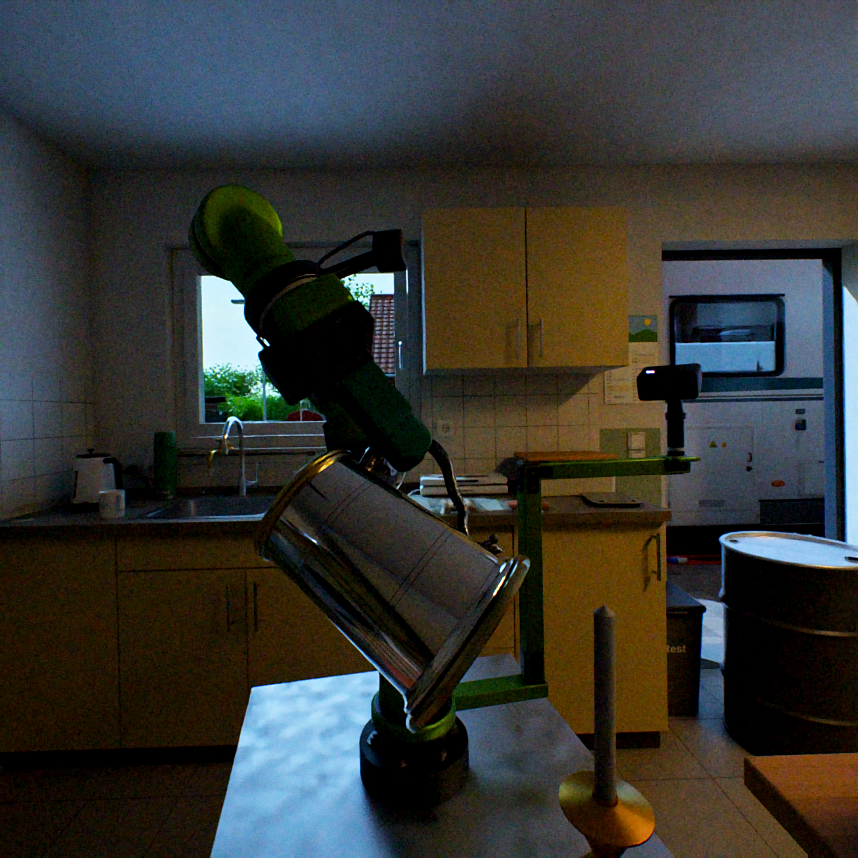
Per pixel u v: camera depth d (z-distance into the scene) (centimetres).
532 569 78.4
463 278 189.8
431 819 62.8
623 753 170.9
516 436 222.1
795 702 158.6
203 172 219.3
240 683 164.3
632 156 215.9
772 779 50.3
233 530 159.9
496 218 189.9
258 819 63.3
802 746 157.7
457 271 189.7
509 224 190.0
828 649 154.3
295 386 31.5
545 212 190.2
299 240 220.4
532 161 218.5
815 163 224.8
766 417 381.4
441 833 60.7
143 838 140.0
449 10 136.0
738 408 380.9
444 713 69.3
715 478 379.9
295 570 25.3
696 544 434.3
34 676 162.9
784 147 210.9
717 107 182.0
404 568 23.4
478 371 203.2
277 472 220.1
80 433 209.3
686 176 223.6
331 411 50.5
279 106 176.4
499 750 75.4
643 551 166.7
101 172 218.4
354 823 62.4
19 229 179.6
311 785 69.0
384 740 70.4
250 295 32.2
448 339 189.8
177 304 226.5
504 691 77.0
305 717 84.6
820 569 154.8
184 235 219.4
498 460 222.0
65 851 136.3
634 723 167.1
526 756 74.0
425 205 221.4
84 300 215.0
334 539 24.4
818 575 155.0
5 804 153.5
